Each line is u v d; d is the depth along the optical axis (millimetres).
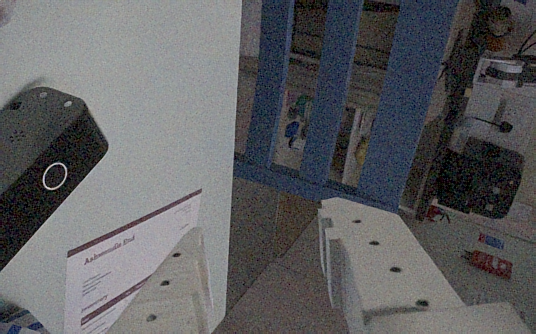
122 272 509
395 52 737
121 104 427
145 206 510
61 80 361
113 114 422
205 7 490
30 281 398
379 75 1980
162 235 556
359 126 2168
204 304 101
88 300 474
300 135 2594
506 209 2031
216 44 530
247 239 2859
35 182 291
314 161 856
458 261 3738
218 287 756
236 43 567
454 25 1237
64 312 449
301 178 876
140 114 454
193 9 474
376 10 2045
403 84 754
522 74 1396
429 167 2041
